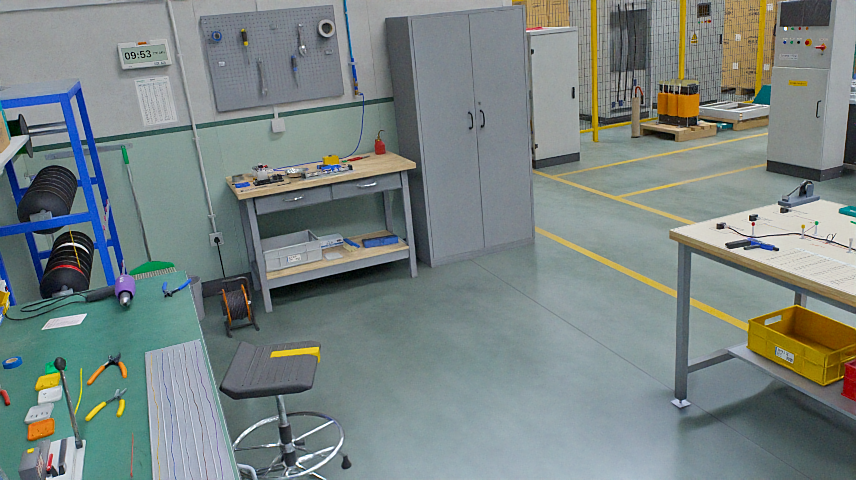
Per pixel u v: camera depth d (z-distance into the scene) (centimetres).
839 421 299.3
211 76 464.7
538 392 342.4
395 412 336.9
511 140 516.1
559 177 743.1
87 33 432.4
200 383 215.6
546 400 335.0
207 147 477.8
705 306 416.3
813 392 283.5
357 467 298.7
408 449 307.6
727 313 405.2
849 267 243.1
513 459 294.3
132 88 450.2
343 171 462.2
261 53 473.4
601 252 518.2
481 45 486.9
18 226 293.6
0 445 192.8
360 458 304.6
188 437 187.6
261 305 480.0
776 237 277.1
